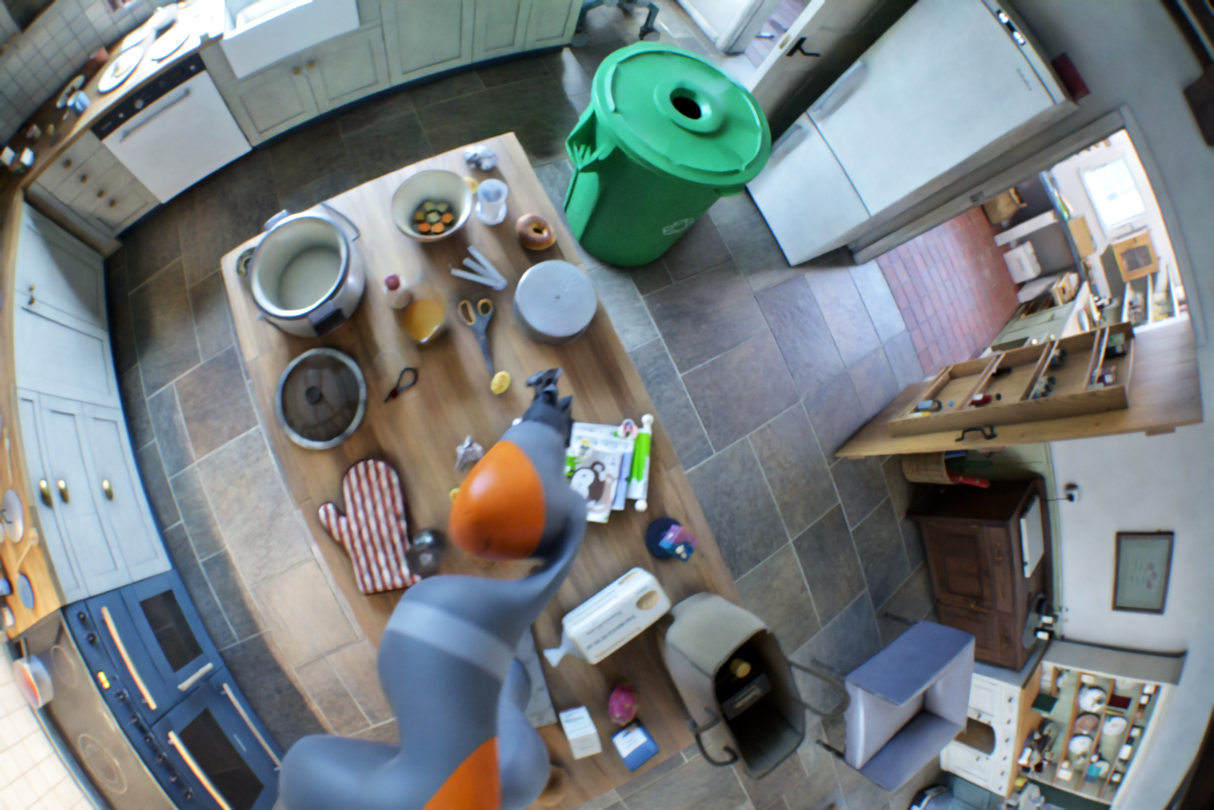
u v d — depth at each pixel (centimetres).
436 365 105.9
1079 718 127.1
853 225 182.9
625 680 103.6
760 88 169.0
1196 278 51.0
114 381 143.6
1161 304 137.6
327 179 191.3
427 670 35.6
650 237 184.7
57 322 104.2
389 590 96.0
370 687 170.1
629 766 90.5
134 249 161.6
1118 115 60.6
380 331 103.8
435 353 106.2
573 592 106.6
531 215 112.3
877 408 246.2
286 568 169.1
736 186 139.5
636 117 133.1
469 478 51.9
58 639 64.6
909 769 150.2
